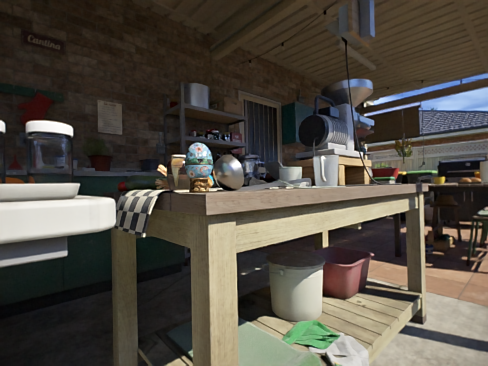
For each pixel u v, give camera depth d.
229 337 0.520
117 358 0.947
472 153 6.466
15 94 2.029
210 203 0.472
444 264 2.411
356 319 1.151
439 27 3.168
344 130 1.173
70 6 2.291
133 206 0.660
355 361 0.873
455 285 1.921
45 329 1.443
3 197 0.290
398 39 3.462
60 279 1.711
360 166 1.215
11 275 1.552
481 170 2.875
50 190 0.315
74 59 2.303
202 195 0.475
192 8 2.751
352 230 4.255
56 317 1.576
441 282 1.984
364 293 1.418
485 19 3.021
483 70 4.428
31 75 2.102
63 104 2.244
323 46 3.590
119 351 0.937
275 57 3.868
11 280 1.552
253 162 1.163
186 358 0.915
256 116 3.827
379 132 5.855
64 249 0.319
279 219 0.645
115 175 1.927
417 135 5.305
